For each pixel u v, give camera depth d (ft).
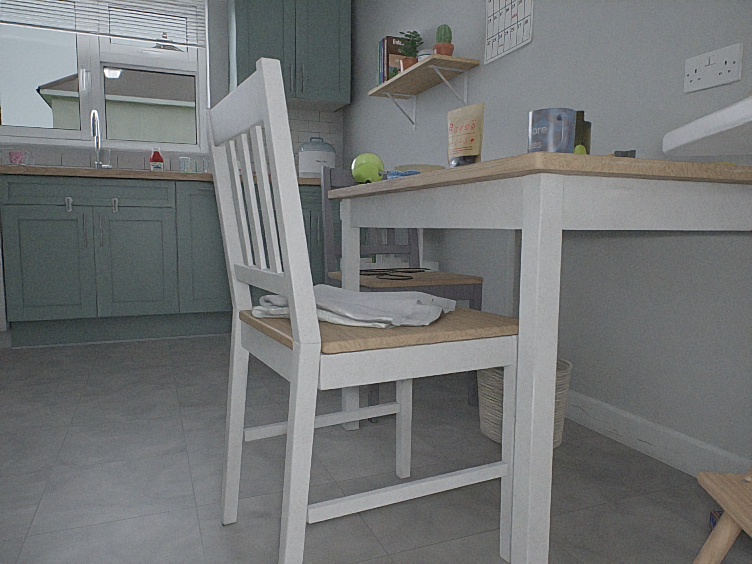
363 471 4.714
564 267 6.104
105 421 5.866
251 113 2.766
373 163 4.877
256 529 3.803
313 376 2.717
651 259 5.041
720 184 3.240
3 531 3.756
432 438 5.460
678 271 4.788
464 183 3.430
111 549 3.557
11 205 8.820
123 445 5.232
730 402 4.394
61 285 9.222
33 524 3.846
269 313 3.377
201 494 4.291
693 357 4.682
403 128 9.790
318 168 11.487
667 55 4.817
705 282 4.558
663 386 4.968
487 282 7.509
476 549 3.586
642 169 2.792
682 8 4.668
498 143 7.168
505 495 3.429
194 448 5.174
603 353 5.617
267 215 2.884
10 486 4.399
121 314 9.591
